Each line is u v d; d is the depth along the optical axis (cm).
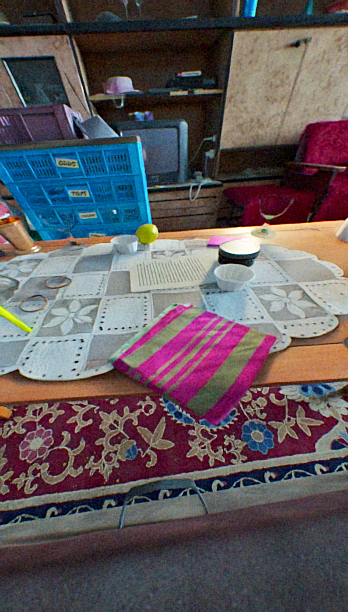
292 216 147.1
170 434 57.1
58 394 23.4
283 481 44.4
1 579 21.0
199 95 130.2
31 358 27.3
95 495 48.0
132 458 53.2
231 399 21.5
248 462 51.3
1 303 37.5
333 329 29.0
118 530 27.6
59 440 57.4
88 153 77.4
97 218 99.4
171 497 47.0
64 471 51.8
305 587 18.9
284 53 115.2
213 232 61.3
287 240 54.1
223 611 18.0
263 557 20.6
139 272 44.1
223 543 21.9
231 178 169.3
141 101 137.0
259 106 132.9
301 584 19.0
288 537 21.8
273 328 29.5
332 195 130.5
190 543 22.2
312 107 136.6
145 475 50.4
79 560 21.9
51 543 26.9
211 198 163.3
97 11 115.9
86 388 23.8
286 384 24.1
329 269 41.0
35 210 94.2
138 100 133.1
